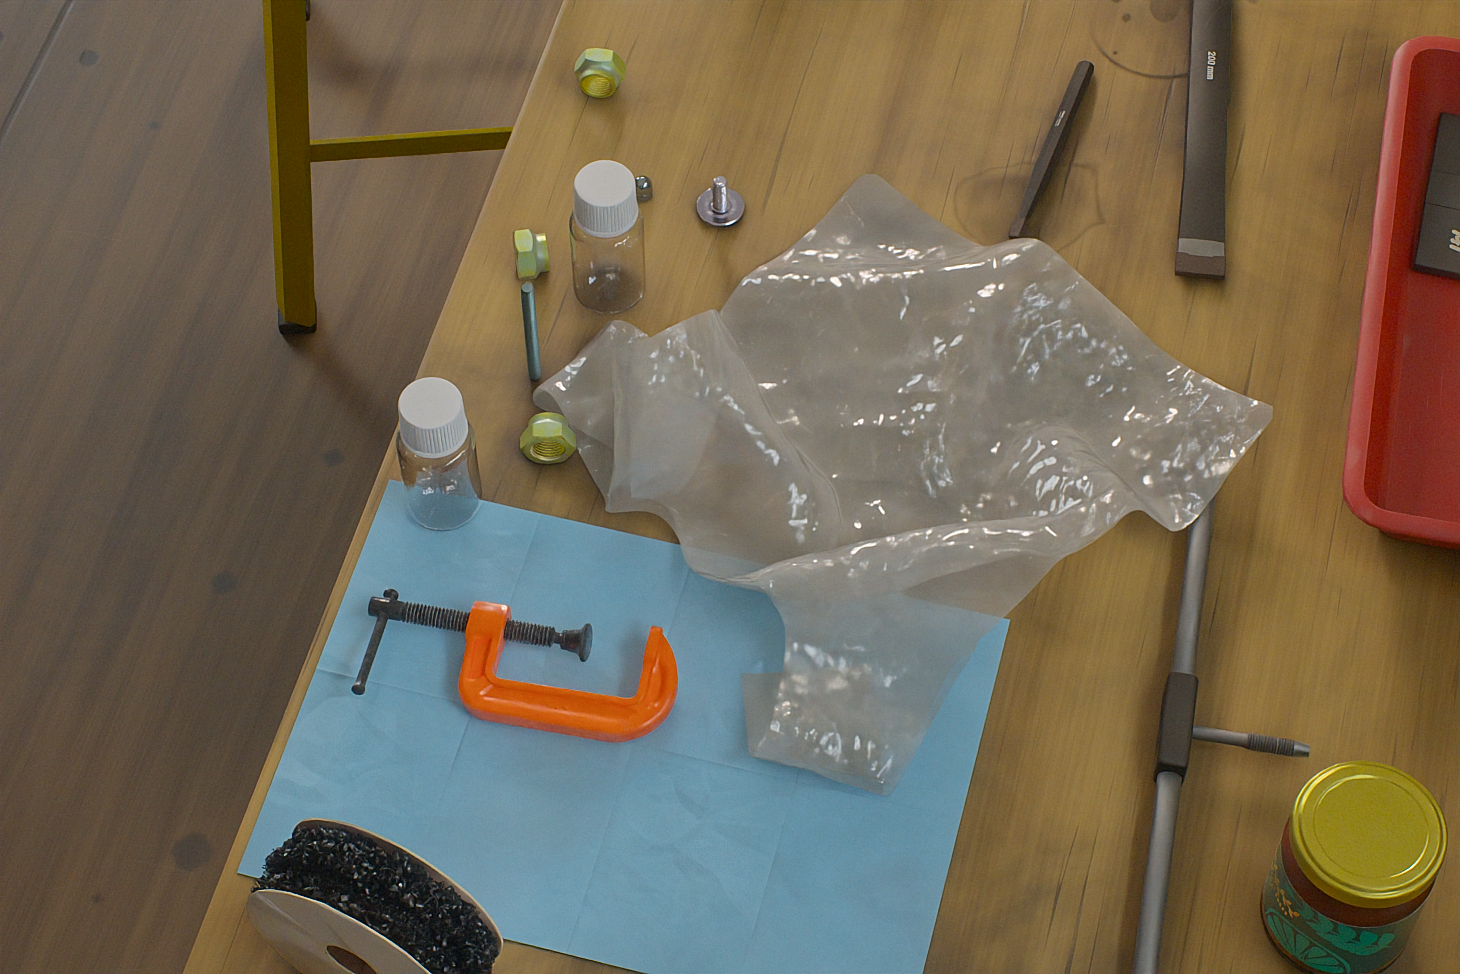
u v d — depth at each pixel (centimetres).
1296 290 147.8
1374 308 142.3
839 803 132.4
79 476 245.8
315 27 272.0
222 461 246.7
